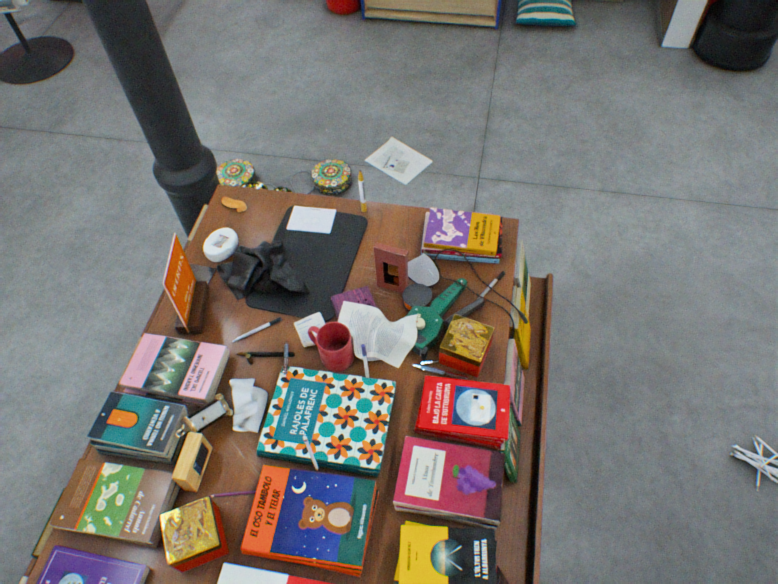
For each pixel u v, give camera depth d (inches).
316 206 69.26
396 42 146.26
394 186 118.81
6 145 129.99
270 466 50.31
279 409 53.50
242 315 61.11
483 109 130.99
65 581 46.52
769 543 79.36
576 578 77.83
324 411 53.23
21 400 95.21
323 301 61.53
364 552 46.67
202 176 88.96
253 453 52.84
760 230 109.19
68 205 119.11
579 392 92.52
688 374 93.56
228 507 50.27
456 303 60.99
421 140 126.09
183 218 95.47
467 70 138.99
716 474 84.70
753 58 132.83
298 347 58.75
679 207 113.01
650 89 132.76
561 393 92.53
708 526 80.83
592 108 129.87
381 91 135.78
